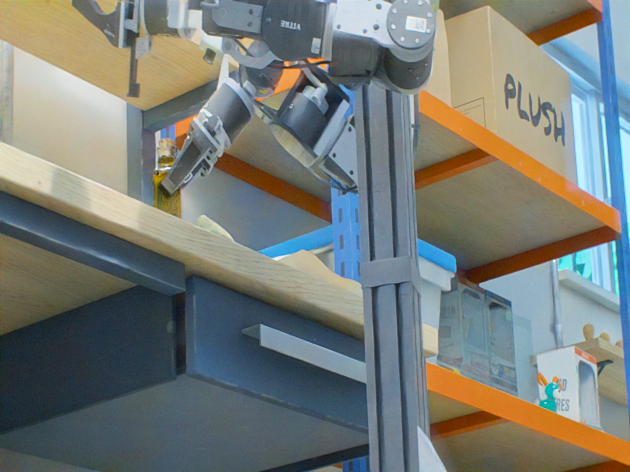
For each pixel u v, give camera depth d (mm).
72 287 2229
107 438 2457
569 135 3757
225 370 2205
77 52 2831
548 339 4279
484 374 3693
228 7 1877
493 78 3468
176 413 2354
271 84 2244
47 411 2302
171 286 2142
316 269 2503
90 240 2030
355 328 2448
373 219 2026
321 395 2371
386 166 2027
